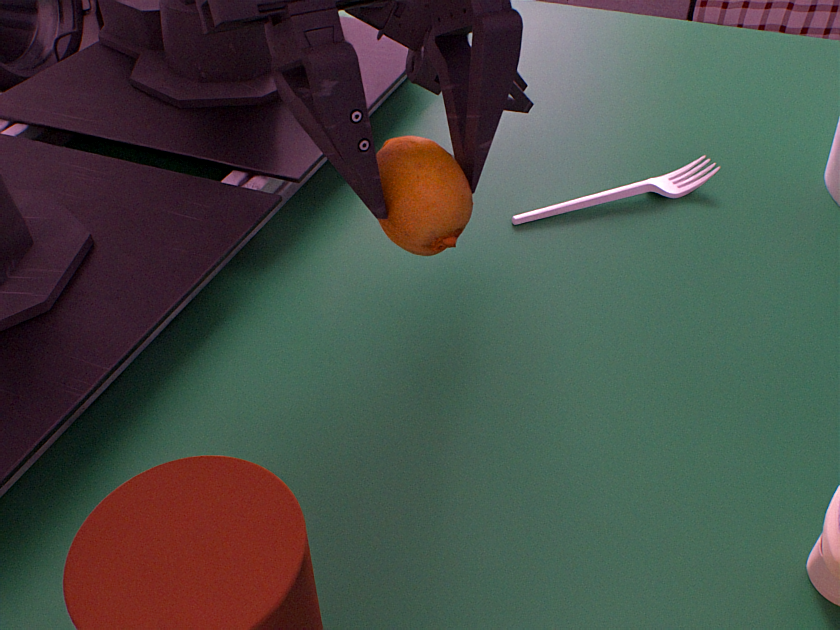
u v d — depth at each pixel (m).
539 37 1.079
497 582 0.453
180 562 0.325
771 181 0.791
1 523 0.483
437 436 0.537
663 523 0.484
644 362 0.592
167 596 0.313
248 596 0.313
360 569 0.459
